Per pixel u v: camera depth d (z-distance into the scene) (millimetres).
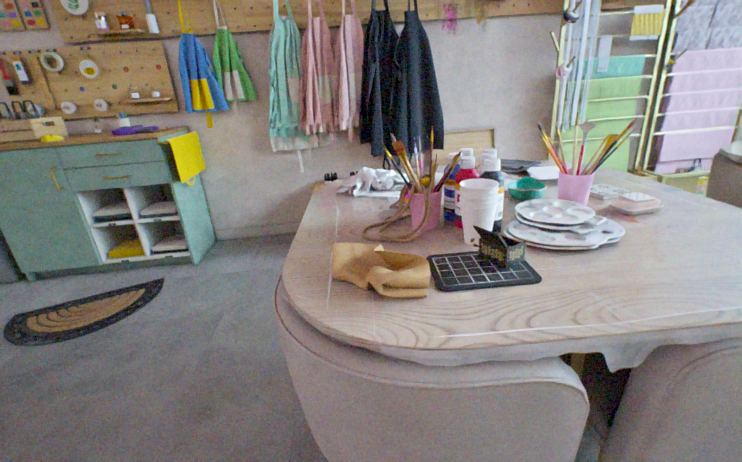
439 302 554
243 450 1141
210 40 2338
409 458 511
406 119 2518
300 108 2437
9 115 2170
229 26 2287
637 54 2622
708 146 2784
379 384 467
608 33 2552
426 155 2743
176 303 1994
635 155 2772
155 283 2231
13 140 2082
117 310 1947
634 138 2851
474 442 488
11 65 2252
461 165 779
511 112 2687
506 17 2453
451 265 655
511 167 1298
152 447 1173
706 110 2679
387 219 844
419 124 2562
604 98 2590
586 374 754
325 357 509
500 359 473
